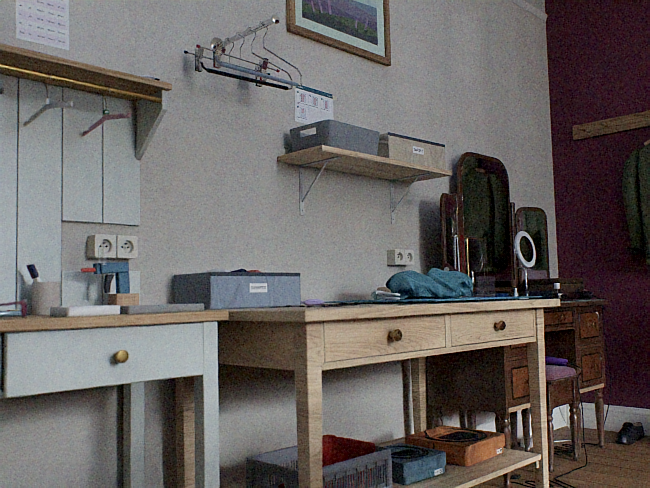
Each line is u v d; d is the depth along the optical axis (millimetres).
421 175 2804
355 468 1895
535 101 3934
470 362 2813
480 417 3294
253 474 1912
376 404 2759
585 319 3254
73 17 1944
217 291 1978
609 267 3771
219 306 1979
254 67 2419
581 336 3210
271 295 2124
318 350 1652
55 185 1856
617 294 3734
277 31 2512
